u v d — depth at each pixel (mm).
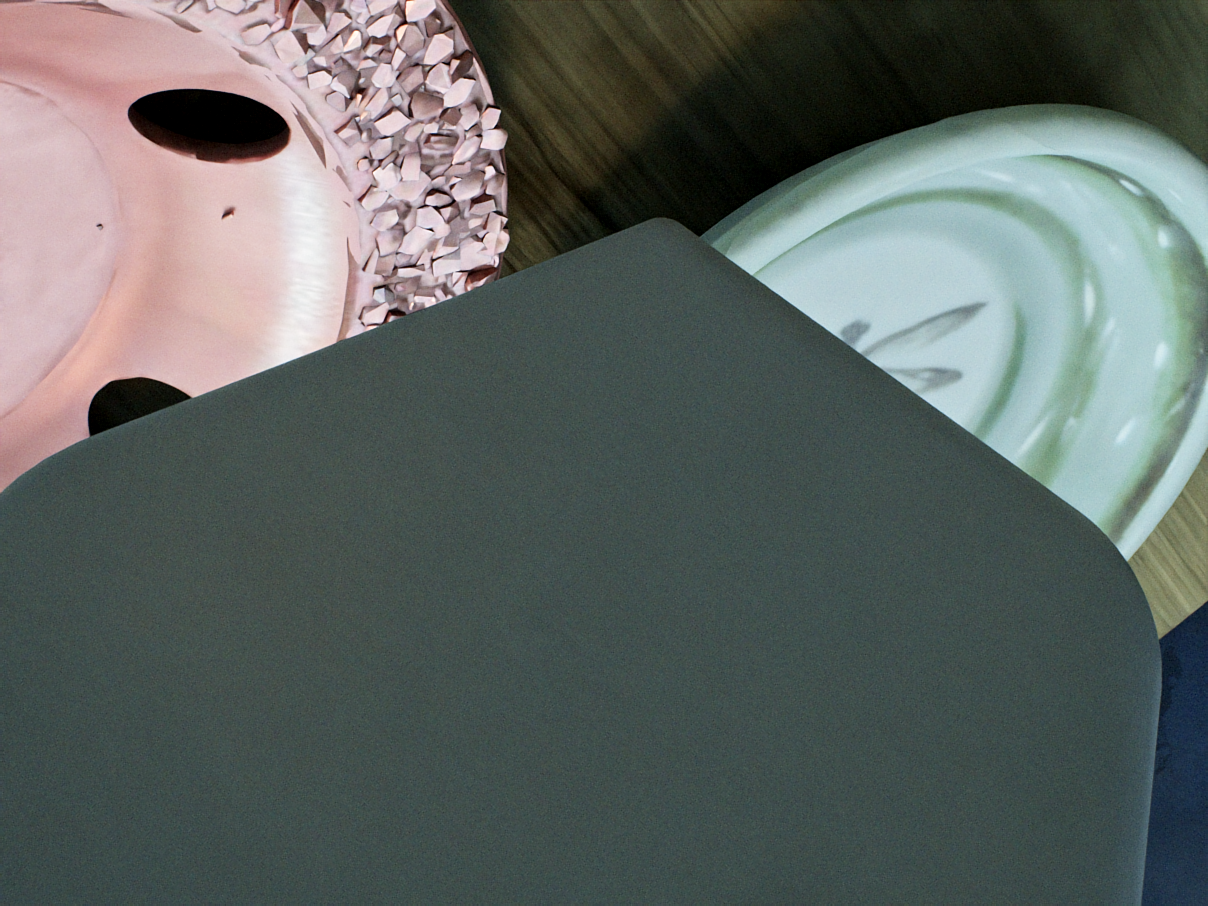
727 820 66
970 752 71
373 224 315
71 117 309
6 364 326
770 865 65
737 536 74
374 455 72
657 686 69
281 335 325
